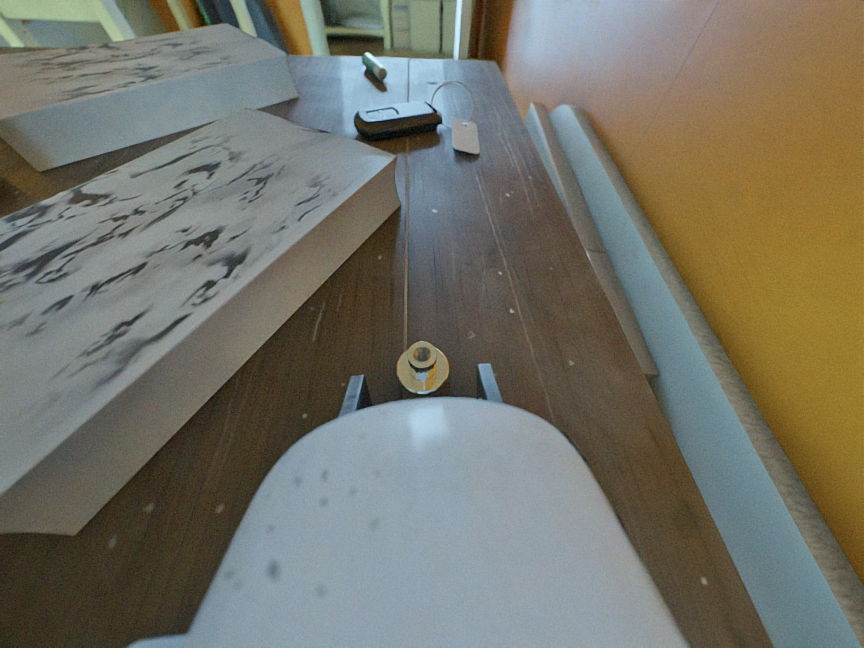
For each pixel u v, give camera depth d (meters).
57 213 0.115
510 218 0.170
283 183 0.133
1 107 0.165
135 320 0.091
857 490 0.137
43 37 0.878
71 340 0.086
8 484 0.066
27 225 0.110
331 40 2.803
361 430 0.056
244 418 0.102
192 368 0.097
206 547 0.082
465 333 0.125
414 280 0.141
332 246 0.136
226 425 0.101
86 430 0.076
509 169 0.200
